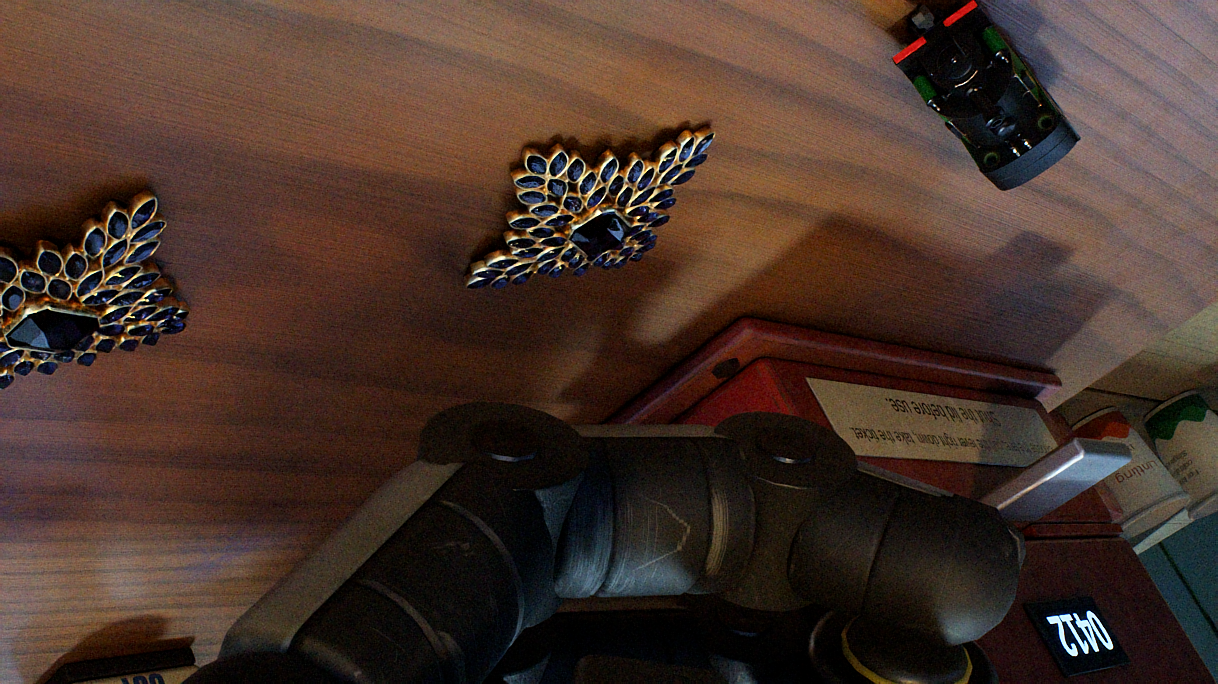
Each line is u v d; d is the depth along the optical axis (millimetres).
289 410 444
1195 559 2760
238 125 328
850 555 231
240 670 176
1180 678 643
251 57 312
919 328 608
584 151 395
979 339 650
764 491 232
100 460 422
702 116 405
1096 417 1090
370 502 211
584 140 390
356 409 461
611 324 487
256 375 419
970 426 634
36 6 276
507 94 360
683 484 229
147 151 322
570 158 386
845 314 563
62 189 321
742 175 441
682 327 511
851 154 459
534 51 350
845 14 393
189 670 555
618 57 366
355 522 205
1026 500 586
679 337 517
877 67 422
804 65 405
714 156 425
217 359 404
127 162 322
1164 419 1150
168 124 318
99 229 327
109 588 493
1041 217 565
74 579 476
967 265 573
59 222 329
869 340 590
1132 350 763
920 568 228
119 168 323
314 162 350
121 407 403
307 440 465
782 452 238
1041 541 622
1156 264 666
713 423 542
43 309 334
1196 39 493
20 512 427
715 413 541
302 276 388
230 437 442
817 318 555
